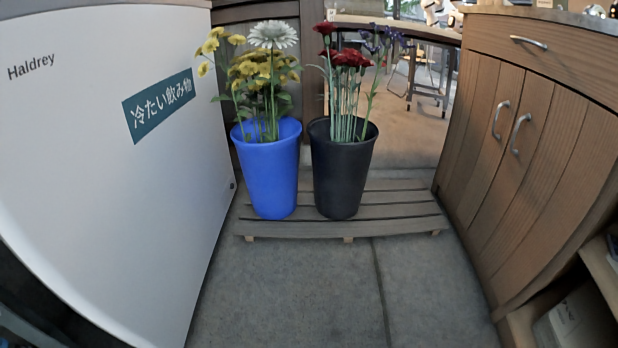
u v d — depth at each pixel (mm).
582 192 195
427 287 592
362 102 2115
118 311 248
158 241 421
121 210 315
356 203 800
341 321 539
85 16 177
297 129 776
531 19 267
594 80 139
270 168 695
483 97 561
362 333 499
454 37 943
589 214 174
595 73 132
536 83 318
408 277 638
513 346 283
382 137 1481
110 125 289
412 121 1725
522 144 401
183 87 533
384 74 3436
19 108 106
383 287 621
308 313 568
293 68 514
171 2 399
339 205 778
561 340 160
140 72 353
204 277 664
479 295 511
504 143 479
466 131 684
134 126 355
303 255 751
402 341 455
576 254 256
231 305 584
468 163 678
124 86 313
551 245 266
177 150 524
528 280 314
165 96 455
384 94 2380
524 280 329
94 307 198
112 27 245
